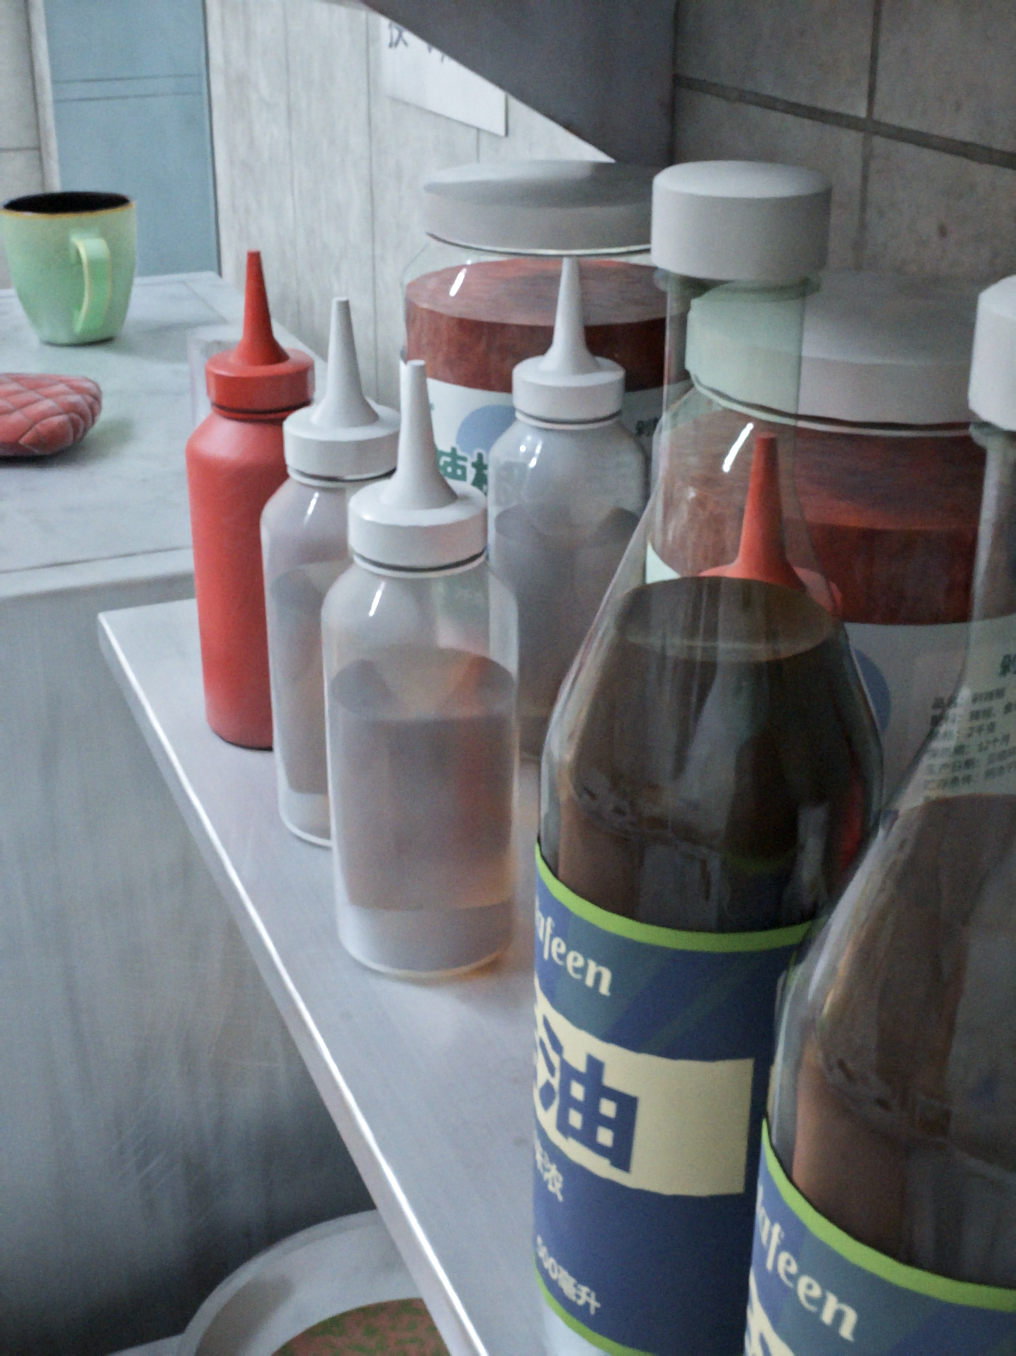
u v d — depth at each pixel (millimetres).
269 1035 1038
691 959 342
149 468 1055
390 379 1239
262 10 1394
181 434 1116
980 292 542
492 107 985
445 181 722
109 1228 1049
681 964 343
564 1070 372
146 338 1337
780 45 705
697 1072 353
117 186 2493
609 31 769
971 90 599
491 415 706
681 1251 373
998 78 585
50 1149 1011
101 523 969
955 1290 256
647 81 784
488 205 683
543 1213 398
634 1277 379
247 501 656
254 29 1424
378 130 1179
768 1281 289
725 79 750
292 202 1399
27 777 916
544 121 929
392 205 1176
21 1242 1029
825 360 477
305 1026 542
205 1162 1056
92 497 1008
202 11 1561
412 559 508
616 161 794
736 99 744
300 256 1402
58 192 1341
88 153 2460
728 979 343
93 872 952
